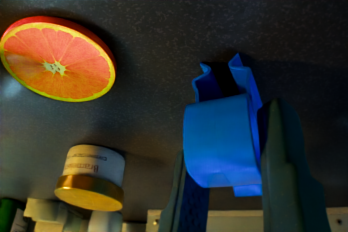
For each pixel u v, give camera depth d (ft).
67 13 0.531
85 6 0.511
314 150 0.711
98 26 0.540
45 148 1.016
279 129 0.347
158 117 0.725
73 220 1.772
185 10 0.475
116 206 0.869
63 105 0.771
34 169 1.219
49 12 0.538
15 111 0.854
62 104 0.768
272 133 0.350
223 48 0.517
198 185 0.456
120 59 0.594
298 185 0.276
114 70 0.592
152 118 0.734
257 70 0.540
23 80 0.685
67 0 0.509
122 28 0.532
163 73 0.600
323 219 0.264
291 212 0.260
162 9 0.483
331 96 0.549
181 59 0.560
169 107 0.685
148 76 0.616
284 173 0.296
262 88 0.574
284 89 0.563
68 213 1.751
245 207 1.124
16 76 0.678
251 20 0.460
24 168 1.239
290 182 0.283
